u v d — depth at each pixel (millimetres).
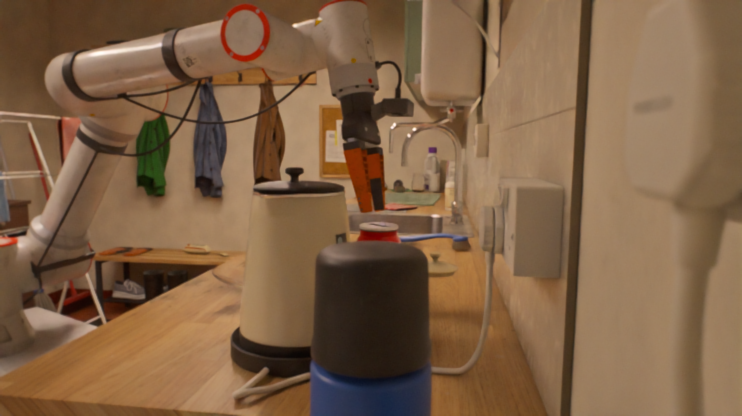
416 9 2385
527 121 680
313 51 809
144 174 3592
